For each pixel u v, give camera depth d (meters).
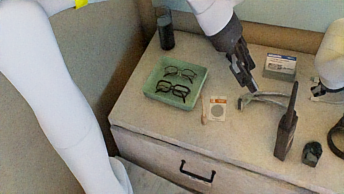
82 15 0.946
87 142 0.537
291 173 0.812
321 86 0.789
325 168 0.807
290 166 0.825
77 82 0.978
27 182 0.845
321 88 0.796
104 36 1.076
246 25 1.107
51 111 0.460
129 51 1.264
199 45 1.181
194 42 1.196
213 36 0.609
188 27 1.230
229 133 0.917
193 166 0.957
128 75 1.290
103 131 1.176
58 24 0.856
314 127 0.887
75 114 0.494
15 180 0.803
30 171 0.848
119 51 1.189
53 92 0.444
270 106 0.955
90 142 0.544
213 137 0.917
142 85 1.094
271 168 0.829
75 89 0.485
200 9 0.577
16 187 0.810
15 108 0.764
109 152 1.247
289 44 1.083
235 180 0.903
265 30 1.087
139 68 1.151
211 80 1.059
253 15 1.042
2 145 0.746
